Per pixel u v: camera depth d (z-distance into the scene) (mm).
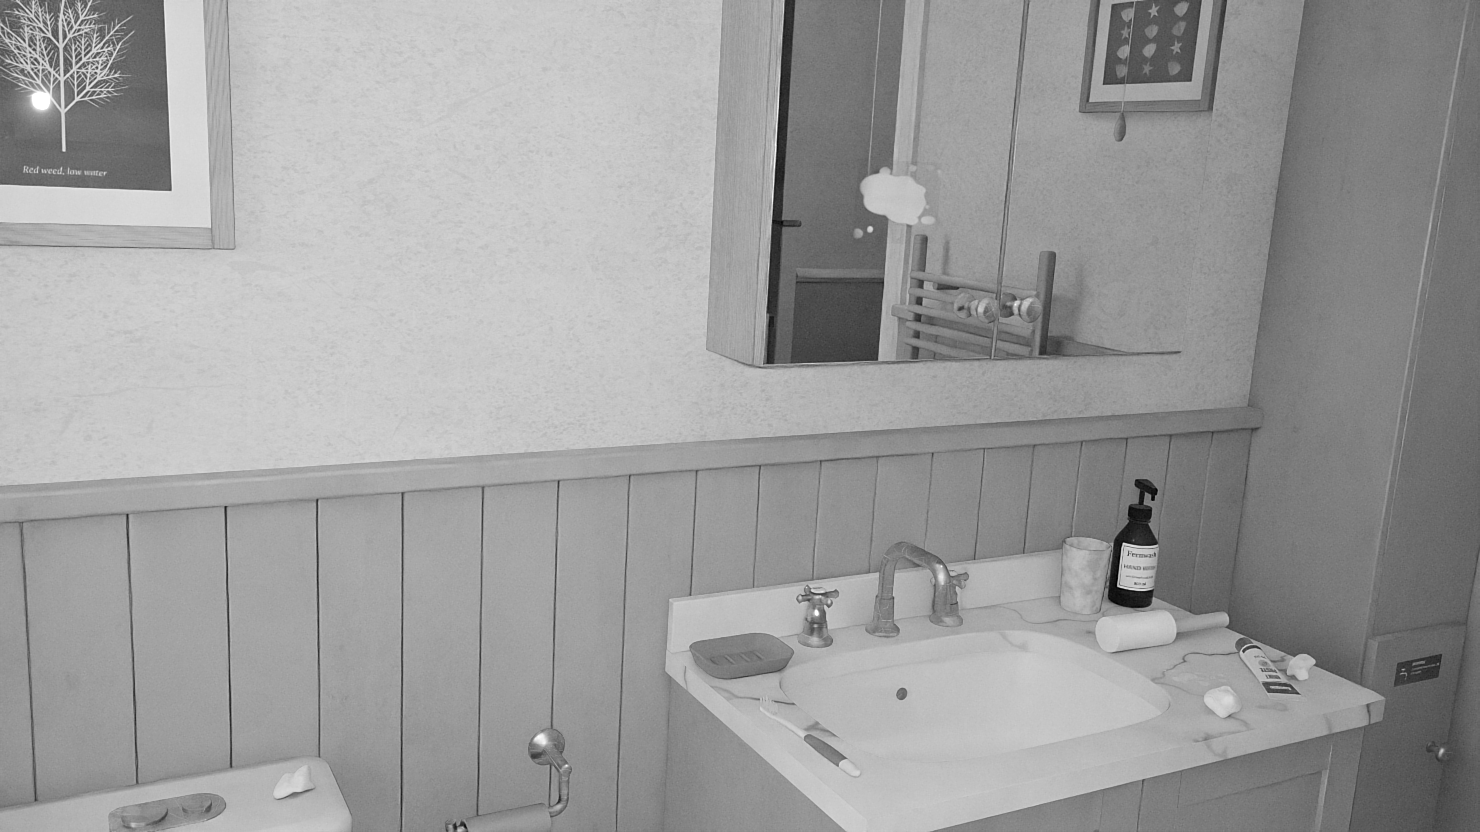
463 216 1451
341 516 1435
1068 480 1957
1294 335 2054
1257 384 2121
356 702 1487
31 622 1307
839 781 1335
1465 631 2062
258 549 1399
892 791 1321
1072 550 1871
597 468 1552
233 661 1411
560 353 1540
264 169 1342
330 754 1485
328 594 1446
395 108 1393
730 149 1548
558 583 1580
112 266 1294
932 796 1315
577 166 1503
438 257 1447
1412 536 1978
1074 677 1777
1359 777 2004
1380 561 1953
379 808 1527
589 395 1569
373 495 1447
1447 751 2048
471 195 1451
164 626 1369
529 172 1477
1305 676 1675
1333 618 2018
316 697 1463
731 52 1534
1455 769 2122
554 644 1596
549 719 1612
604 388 1577
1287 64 2026
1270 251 2087
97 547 1322
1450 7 1810
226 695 1414
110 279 1295
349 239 1397
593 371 1565
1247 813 1595
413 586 1491
